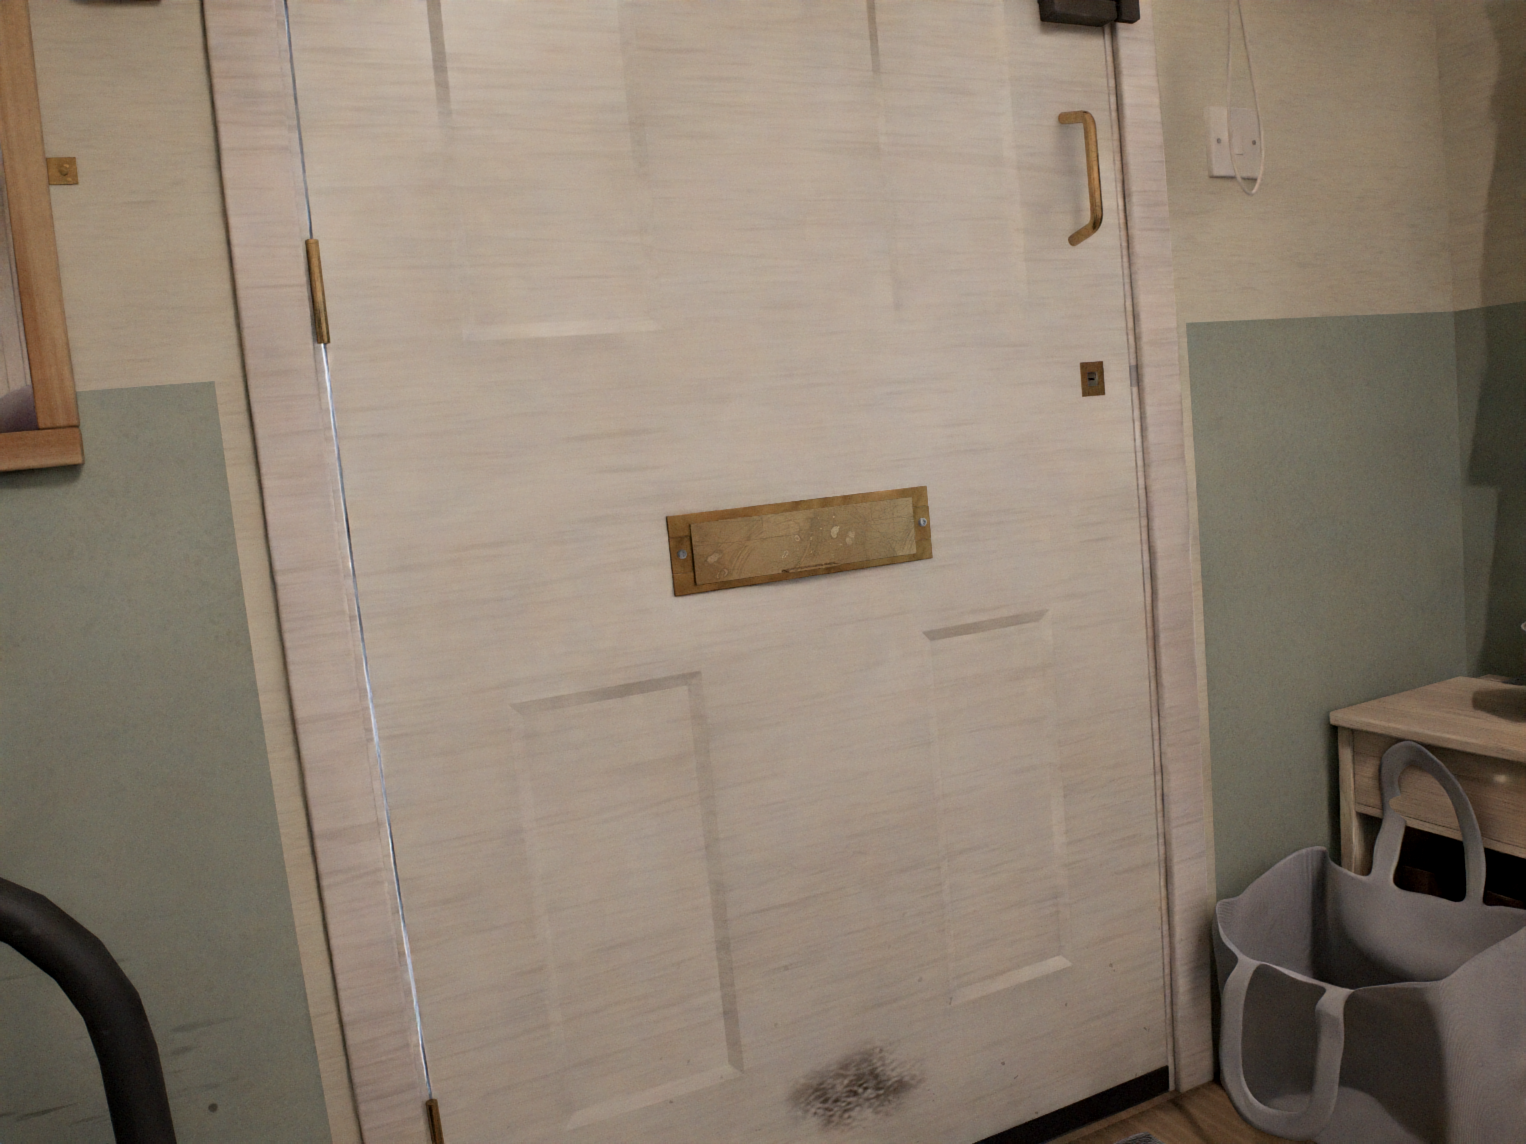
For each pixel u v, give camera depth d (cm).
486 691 107.5
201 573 96.9
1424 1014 115.3
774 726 119.9
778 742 120.2
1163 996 144.5
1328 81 147.2
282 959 101.3
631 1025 116.0
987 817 132.3
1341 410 151.2
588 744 112.5
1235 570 144.9
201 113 94.7
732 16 113.3
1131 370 136.2
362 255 100.7
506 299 106.7
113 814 95.1
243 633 98.6
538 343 107.6
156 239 93.9
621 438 111.4
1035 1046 136.5
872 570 123.5
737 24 113.6
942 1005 130.6
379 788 104.1
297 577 98.9
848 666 123.0
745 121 114.6
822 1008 124.2
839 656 122.5
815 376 119.4
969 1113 133.2
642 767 114.9
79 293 91.8
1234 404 143.2
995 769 132.3
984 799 131.9
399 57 100.9
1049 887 136.6
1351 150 149.5
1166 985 144.6
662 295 112.2
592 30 108.3
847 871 124.5
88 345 92.4
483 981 109.0
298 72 97.5
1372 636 156.3
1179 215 138.0
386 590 103.3
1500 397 155.0
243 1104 100.5
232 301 96.7
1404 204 154.3
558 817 111.7
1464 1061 113.8
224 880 99.0
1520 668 157.4
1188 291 139.2
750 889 119.9
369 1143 104.0
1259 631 147.3
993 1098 134.5
